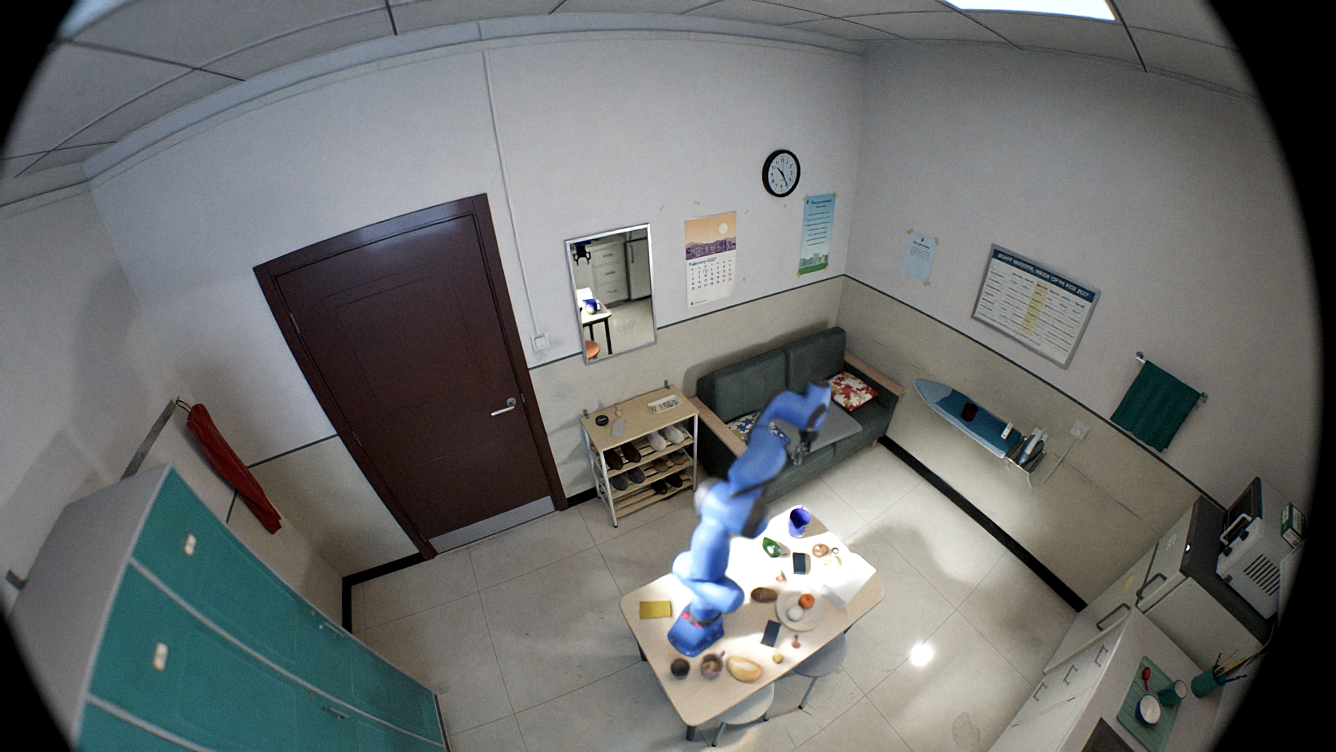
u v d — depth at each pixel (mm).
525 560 2502
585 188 1812
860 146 2361
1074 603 1657
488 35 1287
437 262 1677
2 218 355
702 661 1267
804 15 1445
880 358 2850
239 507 1483
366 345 1695
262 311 1388
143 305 1071
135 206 899
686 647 1349
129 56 370
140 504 576
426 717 1504
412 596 2273
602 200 1878
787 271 2641
